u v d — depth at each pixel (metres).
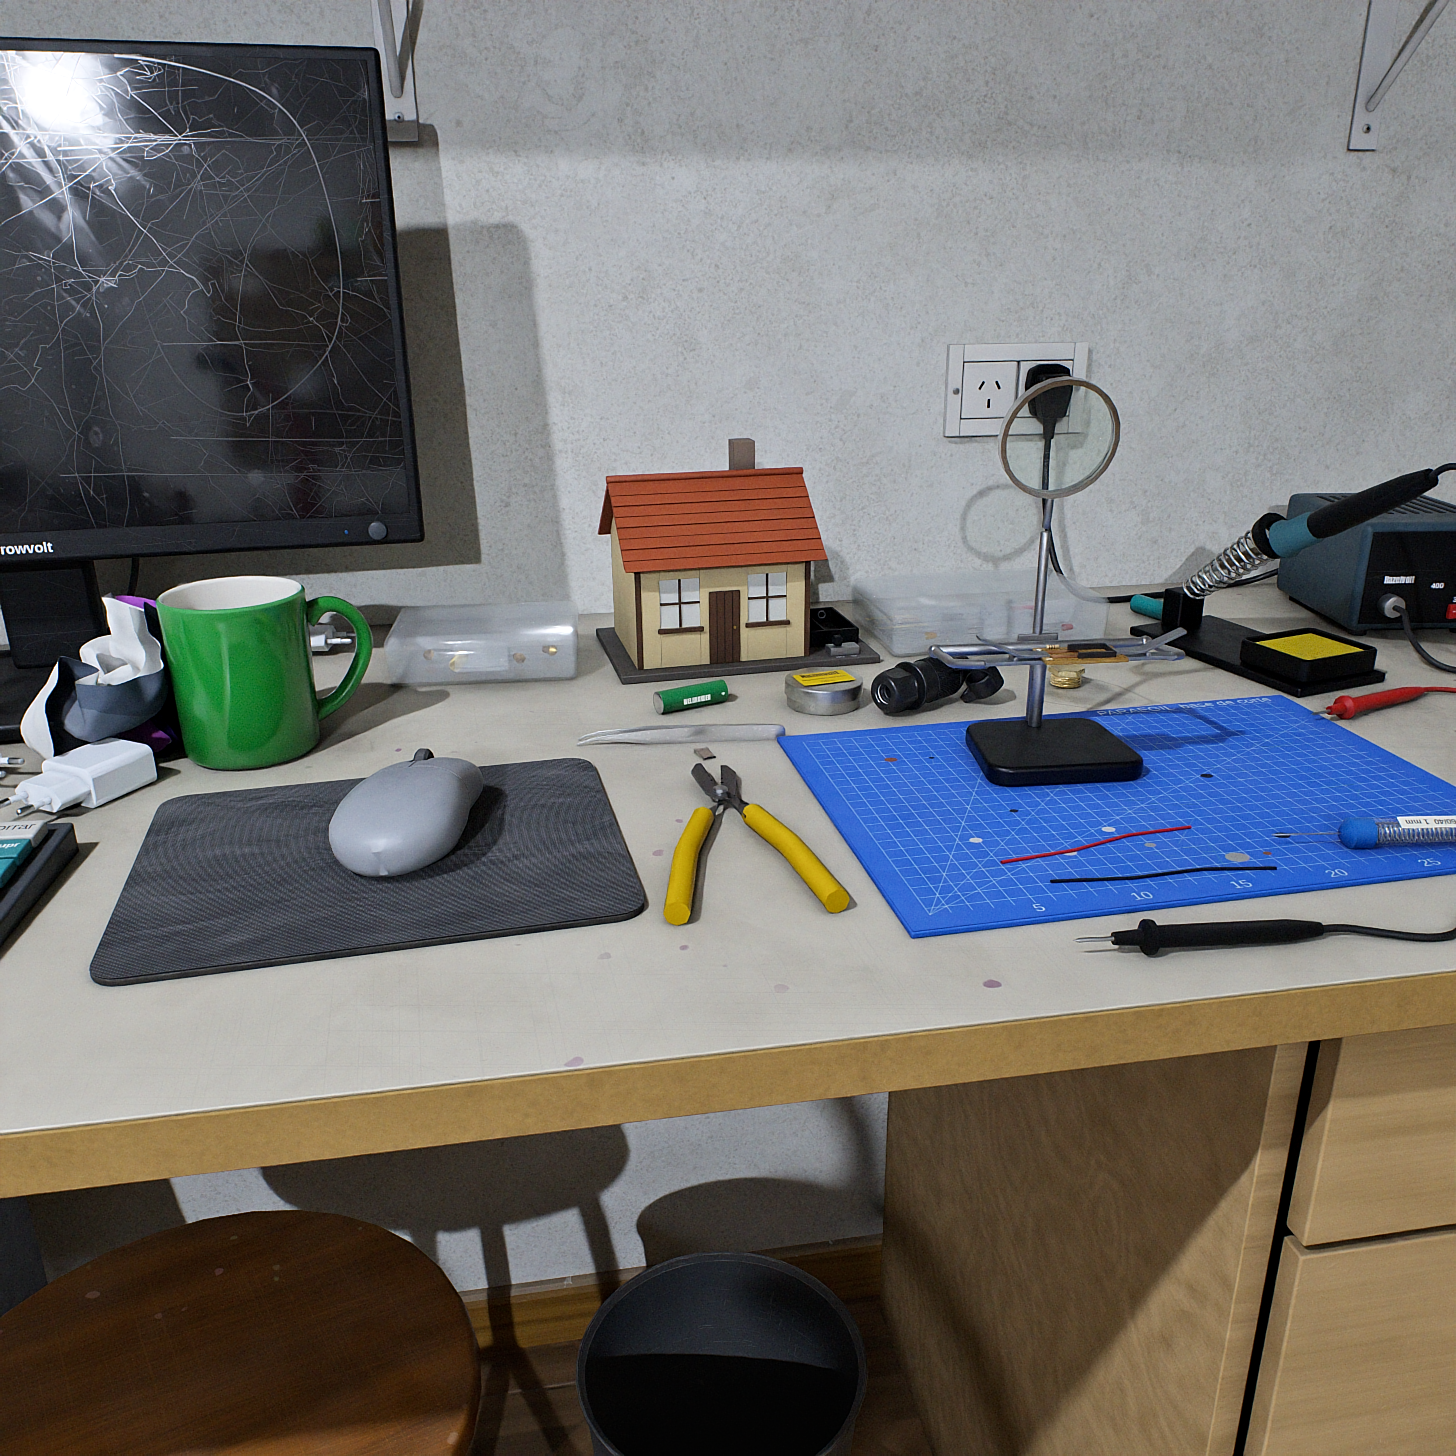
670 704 0.799
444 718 0.799
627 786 0.695
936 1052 0.479
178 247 0.764
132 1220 1.156
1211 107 0.982
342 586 0.991
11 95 0.724
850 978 0.510
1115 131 0.975
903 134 0.948
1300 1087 0.576
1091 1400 0.794
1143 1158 0.701
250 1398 0.666
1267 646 0.859
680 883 0.562
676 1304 1.043
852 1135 1.271
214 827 0.638
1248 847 0.612
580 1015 0.486
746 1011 0.488
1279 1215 0.640
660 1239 1.273
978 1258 0.992
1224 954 0.525
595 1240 1.259
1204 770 0.703
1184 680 0.861
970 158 0.963
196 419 0.791
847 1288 1.325
